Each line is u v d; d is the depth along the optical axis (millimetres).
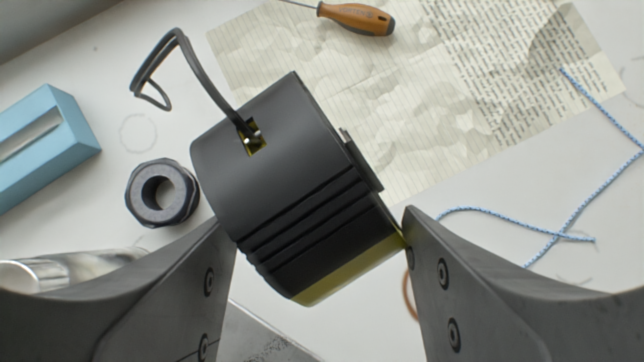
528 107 491
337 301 481
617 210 471
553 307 61
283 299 486
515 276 85
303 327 481
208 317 119
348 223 126
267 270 128
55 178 516
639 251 464
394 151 496
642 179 473
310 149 122
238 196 124
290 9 524
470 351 92
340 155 120
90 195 516
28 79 539
